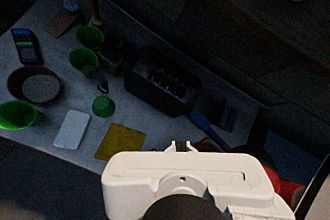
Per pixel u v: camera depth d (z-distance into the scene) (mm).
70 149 615
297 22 335
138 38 755
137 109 704
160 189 188
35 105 607
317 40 342
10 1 1230
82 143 627
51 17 667
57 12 676
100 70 686
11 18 1320
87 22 702
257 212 171
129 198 183
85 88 659
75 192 1354
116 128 662
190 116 734
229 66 733
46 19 661
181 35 702
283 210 175
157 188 181
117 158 232
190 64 772
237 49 637
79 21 694
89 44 668
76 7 651
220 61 730
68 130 593
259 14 312
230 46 638
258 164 216
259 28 319
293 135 1042
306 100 728
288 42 322
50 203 1306
